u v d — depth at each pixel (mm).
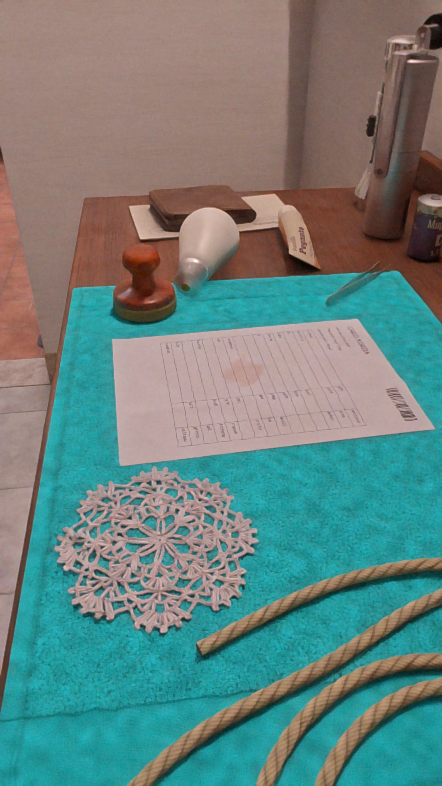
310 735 241
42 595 292
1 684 262
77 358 459
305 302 532
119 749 237
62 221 1484
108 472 360
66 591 294
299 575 302
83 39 1254
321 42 1240
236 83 1341
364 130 1036
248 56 1311
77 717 246
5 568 1256
